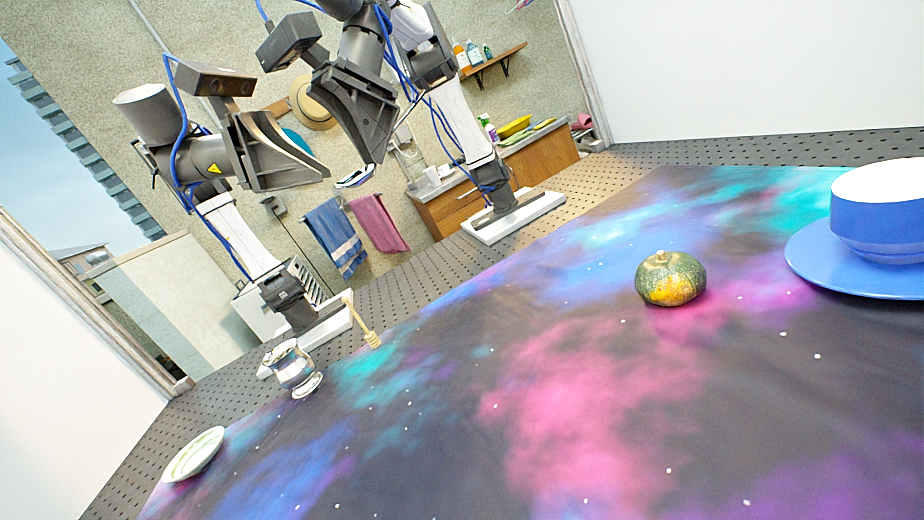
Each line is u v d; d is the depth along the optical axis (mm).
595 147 1073
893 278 310
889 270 319
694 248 492
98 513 609
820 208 447
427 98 2238
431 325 640
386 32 479
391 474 397
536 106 2452
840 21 512
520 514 300
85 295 833
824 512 221
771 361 314
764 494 240
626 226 626
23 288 745
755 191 541
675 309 409
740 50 646
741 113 703
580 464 312
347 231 2121
